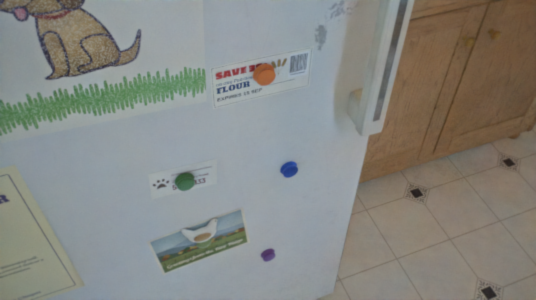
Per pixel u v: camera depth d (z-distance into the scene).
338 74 0.638
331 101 0.669
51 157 0.559
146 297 0.843
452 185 1.509
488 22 1.158
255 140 0.667
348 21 0.582
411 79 1.206
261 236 0.844
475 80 1.308
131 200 0.658
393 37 0.551
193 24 0.506
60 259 0.687
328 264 1.017
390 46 0.559
